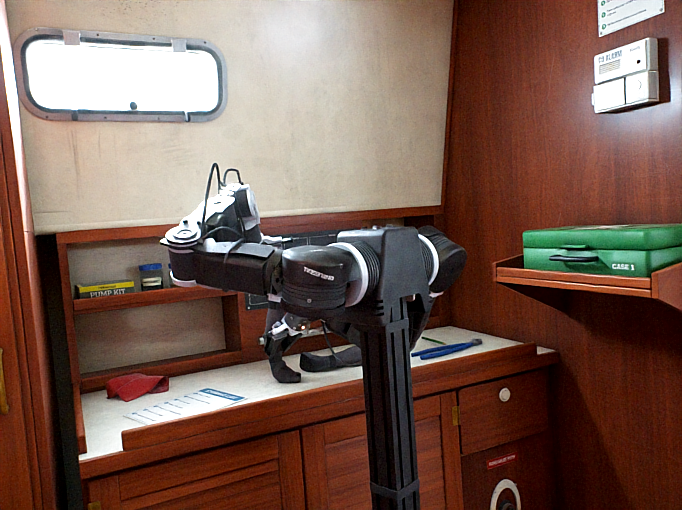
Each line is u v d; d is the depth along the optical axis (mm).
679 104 1124
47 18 1243
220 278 882
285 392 1275
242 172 1511
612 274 1091
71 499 1652
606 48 1254
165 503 1063
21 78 1241
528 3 1438
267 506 1148
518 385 1426
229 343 1668
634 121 1211
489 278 1666
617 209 1267
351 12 1545
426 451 1318
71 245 1521
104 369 1567
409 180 1751
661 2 1137
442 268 1033
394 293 921
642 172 1206
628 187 1238
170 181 1434
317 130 1579
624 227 1129
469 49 1649
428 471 1322
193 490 1082
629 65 1172
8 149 901
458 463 1351
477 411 1371
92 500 1001
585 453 1416
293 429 1168
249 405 1104
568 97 1356
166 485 1056
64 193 1335
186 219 940
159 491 1057
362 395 1213
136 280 1595
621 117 1237
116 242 1569
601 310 1330
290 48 1493
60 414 1687
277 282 870
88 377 1390
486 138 1620
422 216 1871
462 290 1785
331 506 1213
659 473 1242
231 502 1116
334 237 1659
